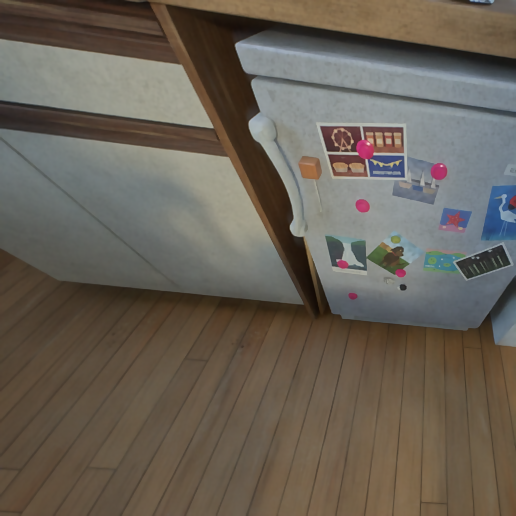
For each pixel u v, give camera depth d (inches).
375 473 30.05
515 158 17.25
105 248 29.20
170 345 36.38
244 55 13.46
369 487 29.23
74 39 14.21
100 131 18.53
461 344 41.24
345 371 36.76
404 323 41.46
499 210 20.78
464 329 42.02
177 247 28.32
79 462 27.92
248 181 20.69
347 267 28.11
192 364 35.16
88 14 13.12
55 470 27.34
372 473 30.02
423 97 14.58
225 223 24.91
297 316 41.18
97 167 20.62
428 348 40.23
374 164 18.15
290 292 34.82
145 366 34.39
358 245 25.11
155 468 28.28
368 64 13.53
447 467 31.14
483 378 38.26
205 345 36.89
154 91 15.96
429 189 19.56
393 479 29.89
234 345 37.33
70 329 36.26
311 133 16.67
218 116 16.82
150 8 13.45
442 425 33.86
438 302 33.11
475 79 13.82
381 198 20.49
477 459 31.97
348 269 28.40
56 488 26.53
